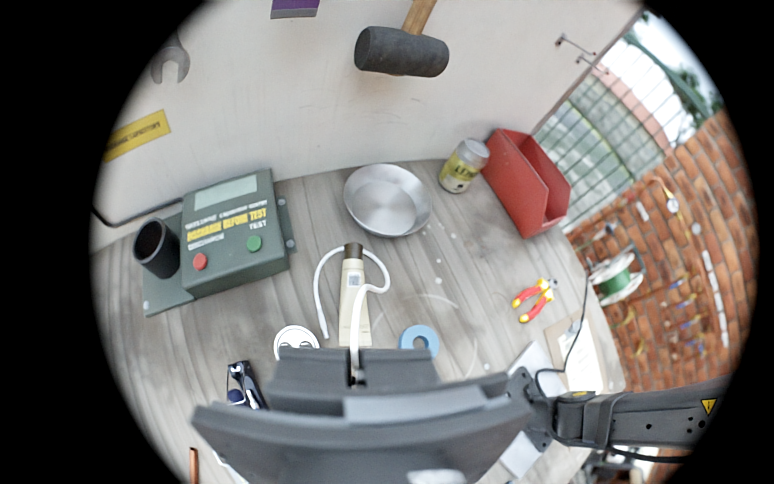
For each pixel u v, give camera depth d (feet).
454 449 0.165
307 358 0.224
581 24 0.727
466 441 0.164
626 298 4.131
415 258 1.285
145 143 0.389
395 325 1.085
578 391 0.847
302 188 1.200
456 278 1.329
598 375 1.431
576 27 0.756
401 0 0.523
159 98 0.316
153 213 0.661
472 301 1.302
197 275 0.645
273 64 0.560
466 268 1.386
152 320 0.544
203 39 0.279
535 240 1.775
